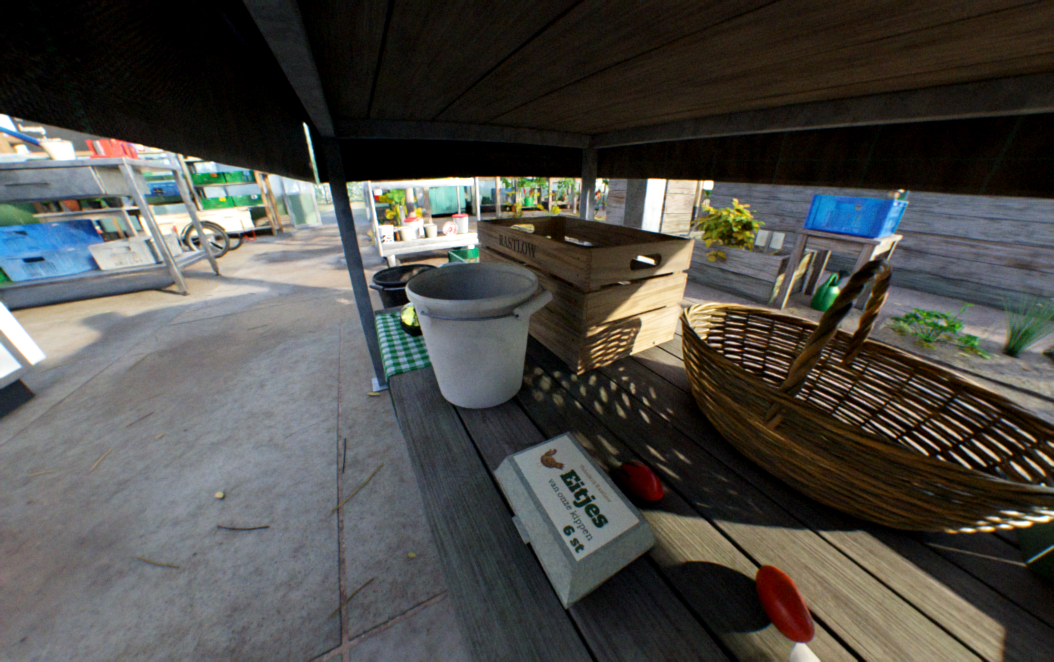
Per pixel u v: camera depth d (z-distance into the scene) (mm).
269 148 312
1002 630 198
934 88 336
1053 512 186
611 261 504
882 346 386
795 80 373
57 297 1890
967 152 355
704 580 258
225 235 2969
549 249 563
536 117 702
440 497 346
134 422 757
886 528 284
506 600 250
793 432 297
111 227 3846
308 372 1013
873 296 357
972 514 210
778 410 304
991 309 1557
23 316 1546
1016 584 224
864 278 271
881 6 204
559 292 567
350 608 418
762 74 366
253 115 272
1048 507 183
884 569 249
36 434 702
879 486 249
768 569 238
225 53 221
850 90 385
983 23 204
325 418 807
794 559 266
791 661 191
